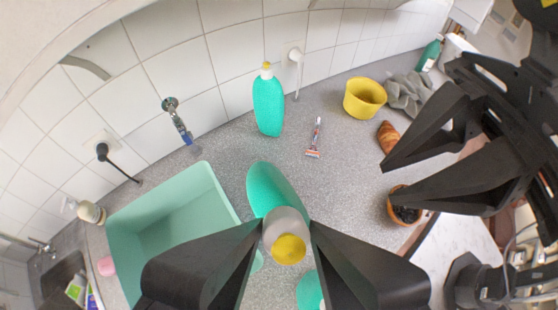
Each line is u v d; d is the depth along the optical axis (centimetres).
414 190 8.3
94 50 18.9
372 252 5.7
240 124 58.0
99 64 21.4
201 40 33.1
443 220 39.7
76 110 22.7
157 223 40.5
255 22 37.0
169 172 48.5
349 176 49.8
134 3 10.3
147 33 24.5
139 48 25.5
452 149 10.1
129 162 42.7
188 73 37.3
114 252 27.0
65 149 24.6
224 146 53.6
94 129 28.8
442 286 30.1
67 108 20.7
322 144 54.9
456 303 25.9
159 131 43.5
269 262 38.1
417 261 34.7
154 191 35.1
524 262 65.5
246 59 44.3
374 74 76.7
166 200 39.1
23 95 5.5
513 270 14.9
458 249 34.8
